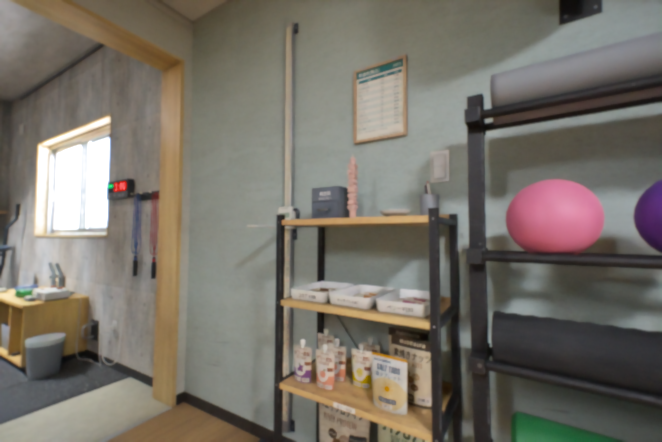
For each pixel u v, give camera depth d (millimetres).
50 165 3488
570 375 720
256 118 1687
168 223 1954
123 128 2473
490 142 1072
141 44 1777
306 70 1515
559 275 957
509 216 804
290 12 1585
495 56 1076
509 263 1028
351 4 1393
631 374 658
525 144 1018
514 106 788
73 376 2276
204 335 1846
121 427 1673
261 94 1674
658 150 857
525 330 770
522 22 1038
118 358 2365
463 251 1104
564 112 795
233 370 1703
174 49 1918
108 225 2540
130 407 1862
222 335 1762
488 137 1076
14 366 2465
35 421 1742
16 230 3741
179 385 1900
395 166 1252
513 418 811
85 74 2882
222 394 1741
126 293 2347
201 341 1859
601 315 904
